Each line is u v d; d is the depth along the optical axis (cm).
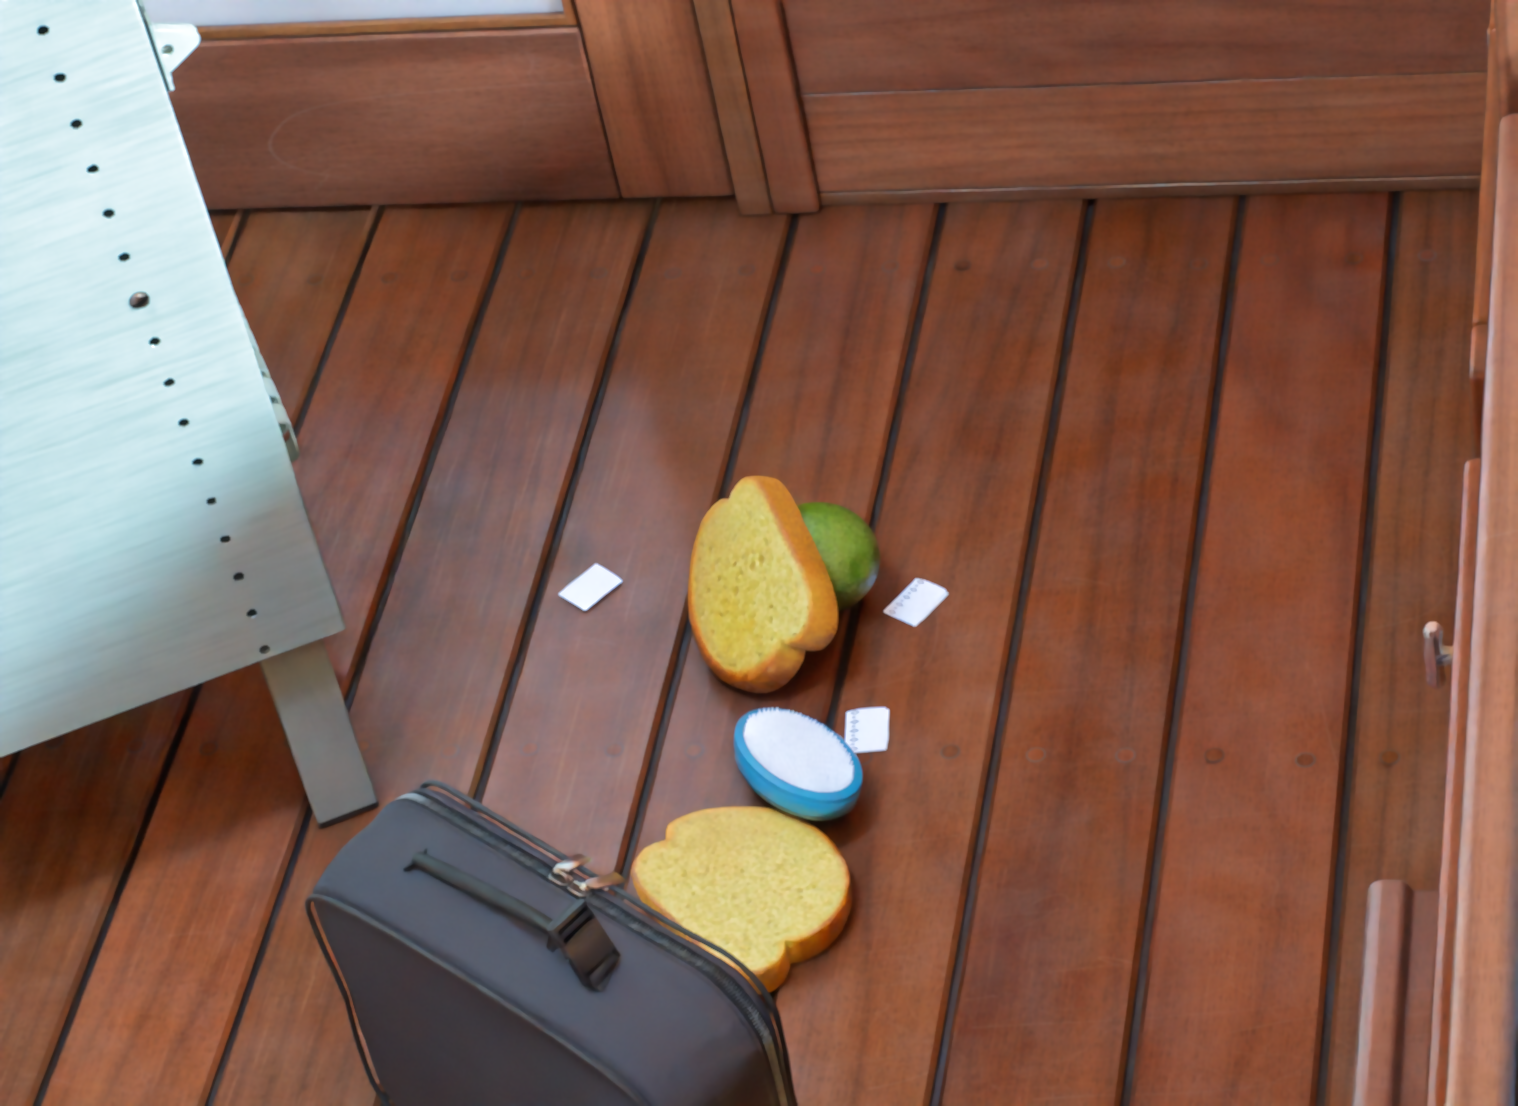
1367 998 147.1
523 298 272.8
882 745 233.6
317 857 235.2
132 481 214.0
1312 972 215.0
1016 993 217.6
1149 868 223.1
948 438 253.7
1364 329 254.6
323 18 272.2
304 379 270.3
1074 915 221.1
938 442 253.6
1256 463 246.8
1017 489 248.9
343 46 272.4
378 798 238.0
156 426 212.2
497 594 250.1
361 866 203.3
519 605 248.9
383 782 239.0
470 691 243.7
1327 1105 208.1
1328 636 234.2
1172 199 268.3
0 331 204.9
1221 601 238.1
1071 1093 211.6
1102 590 240.6
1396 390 249.6
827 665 239.8
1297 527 241.8
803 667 240.1
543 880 199.4
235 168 282.3
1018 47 261.7
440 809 204.9
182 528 217.2
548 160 276.5
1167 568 241.0
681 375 263.4
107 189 201.7
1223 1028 213.2
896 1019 217.7
